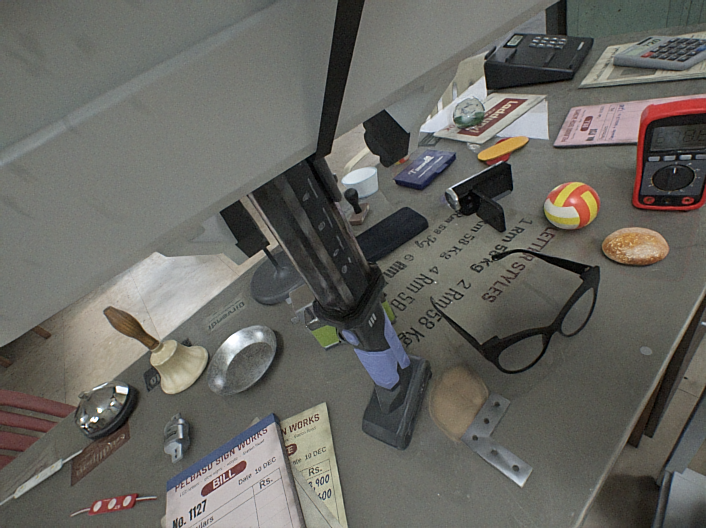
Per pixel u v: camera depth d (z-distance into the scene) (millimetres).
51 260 68
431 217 616
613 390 325
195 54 54
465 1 79
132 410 541
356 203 664
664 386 735
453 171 698
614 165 541
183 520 366
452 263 517
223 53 56
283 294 587
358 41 70
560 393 340
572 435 312
